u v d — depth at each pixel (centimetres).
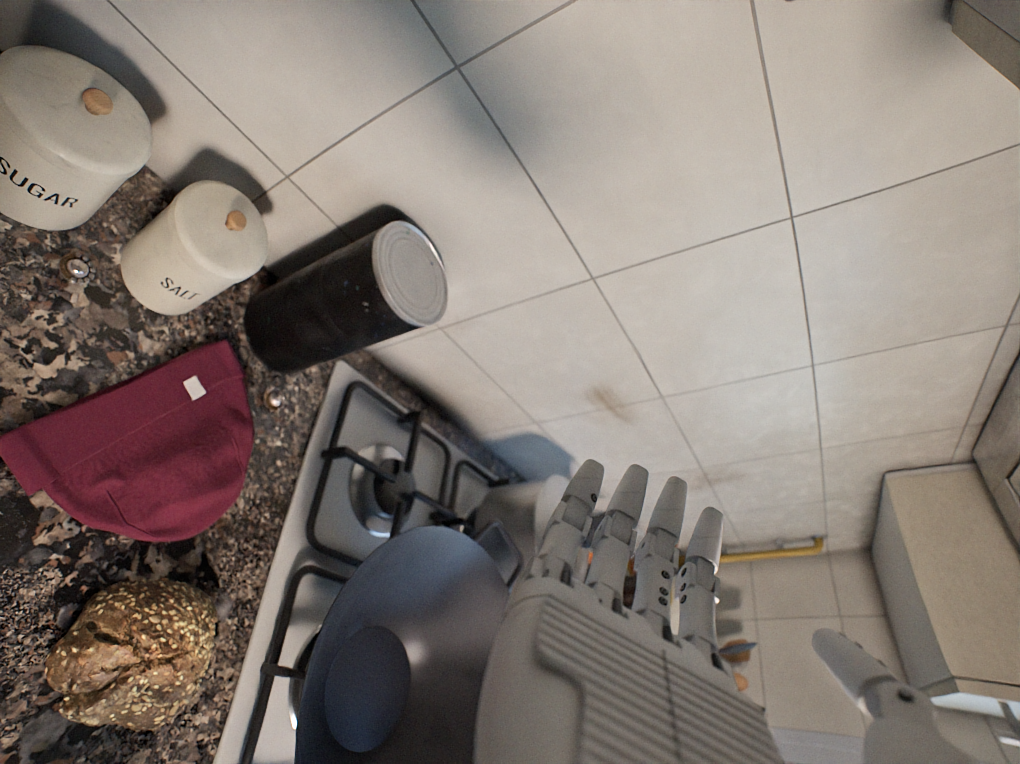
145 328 43.0
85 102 30.4
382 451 65.3
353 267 43.7
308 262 55.4
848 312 51.3
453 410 79.3
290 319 48.4
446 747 51.4
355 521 59.2
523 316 59.1
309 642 49.5
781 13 29.9
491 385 72.1
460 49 34.6
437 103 38.5
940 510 73.3
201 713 39.6
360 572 42.4
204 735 39.4
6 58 28.6
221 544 45.1
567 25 32.4
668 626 16.3
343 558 54.4
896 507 76.9
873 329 52.8
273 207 49.1
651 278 51.6
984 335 51.2
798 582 120.8
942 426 67.2
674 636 16.0
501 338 63.0
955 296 47.2
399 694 52.5
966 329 50.8
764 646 117.5
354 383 61.8
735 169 39.8
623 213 45.3
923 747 10.9
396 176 44.8
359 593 46.1
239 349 51.3
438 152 42.3
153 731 36.4
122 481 37.4
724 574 132.1
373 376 68.2
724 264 48.6
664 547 20.0
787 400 66.6
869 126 34.9
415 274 46.7
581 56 34.1
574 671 10.9
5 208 34.6
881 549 97.8
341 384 62.1
